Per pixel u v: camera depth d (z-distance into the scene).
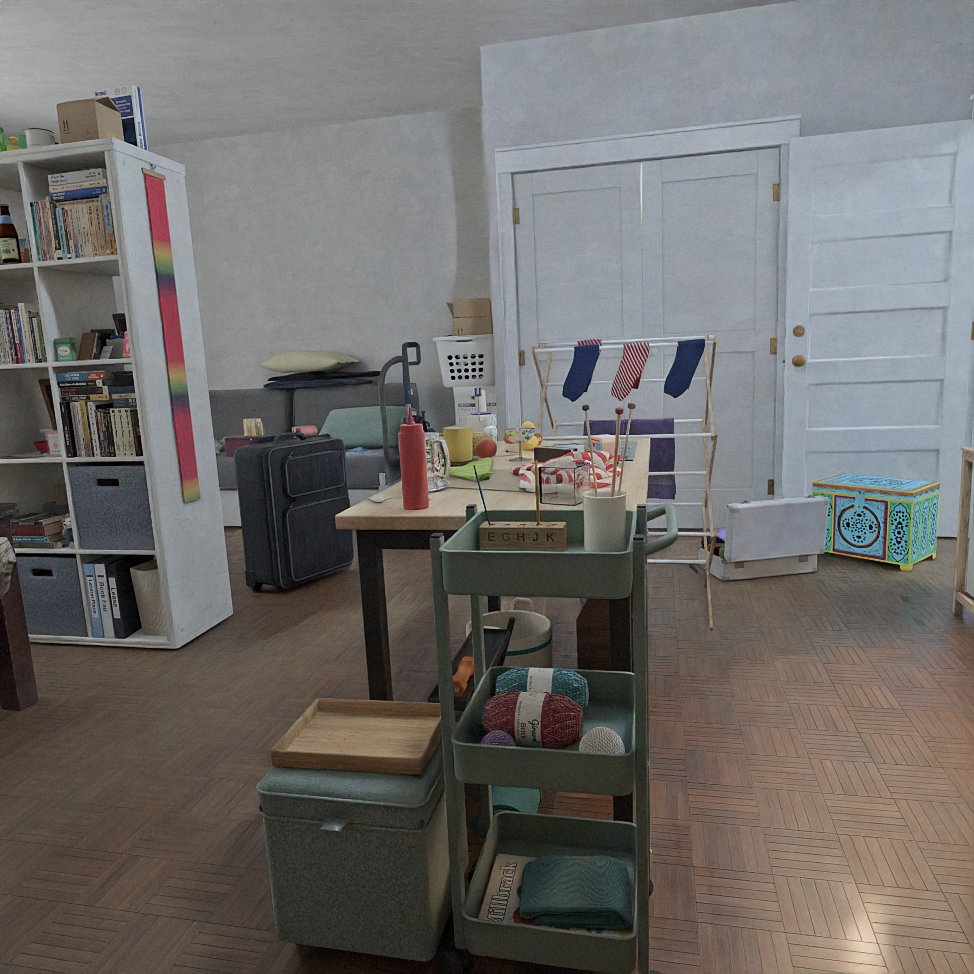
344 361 5.247
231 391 5.492
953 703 2.120
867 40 3.641
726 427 4.125
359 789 1.212
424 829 1.201
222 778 1.912
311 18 3.616
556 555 1.059
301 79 4.382
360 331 5.452
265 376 5.681
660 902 1.413
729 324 4.026
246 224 5.495
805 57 3.711
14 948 1.375
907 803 1.678
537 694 1.250
